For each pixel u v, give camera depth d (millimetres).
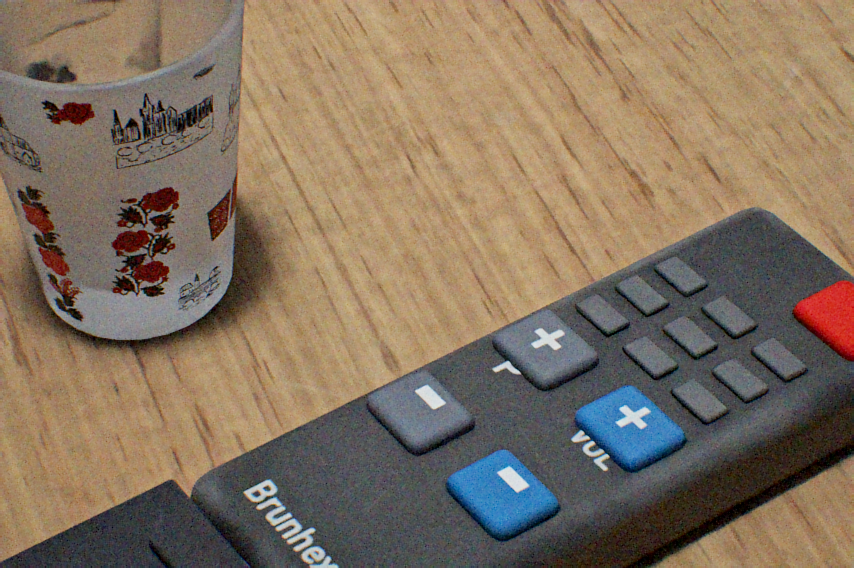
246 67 494
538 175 466
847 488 404
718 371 399
